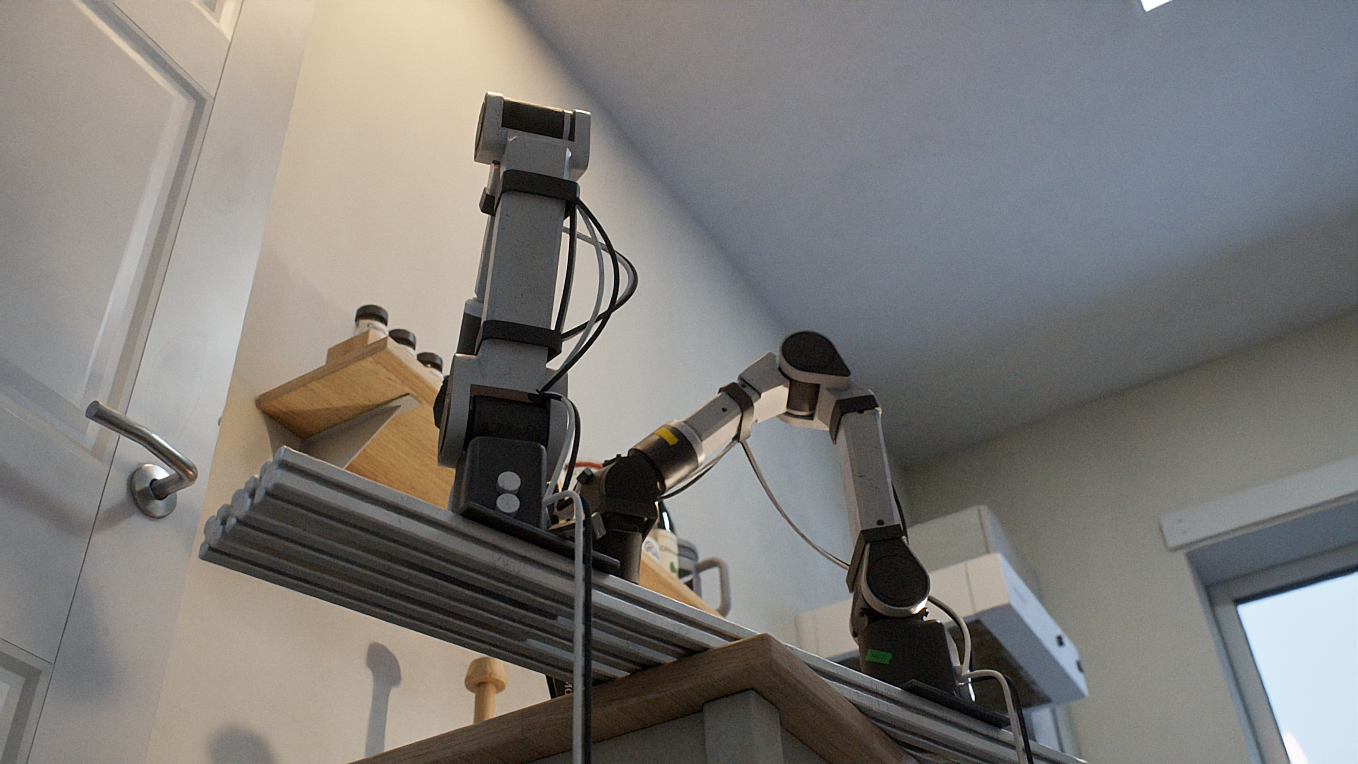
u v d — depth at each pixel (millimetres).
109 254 1308
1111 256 3420
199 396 1351
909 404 3861
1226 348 3719
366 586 924
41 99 1298
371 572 906
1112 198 3264
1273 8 2854
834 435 1423
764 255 3371
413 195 2112
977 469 3965
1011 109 3039
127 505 1215
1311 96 3042
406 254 2030
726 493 2795
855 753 1093
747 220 3276
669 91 2965
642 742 1034
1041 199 3258
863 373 3745
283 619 1514
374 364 1549
